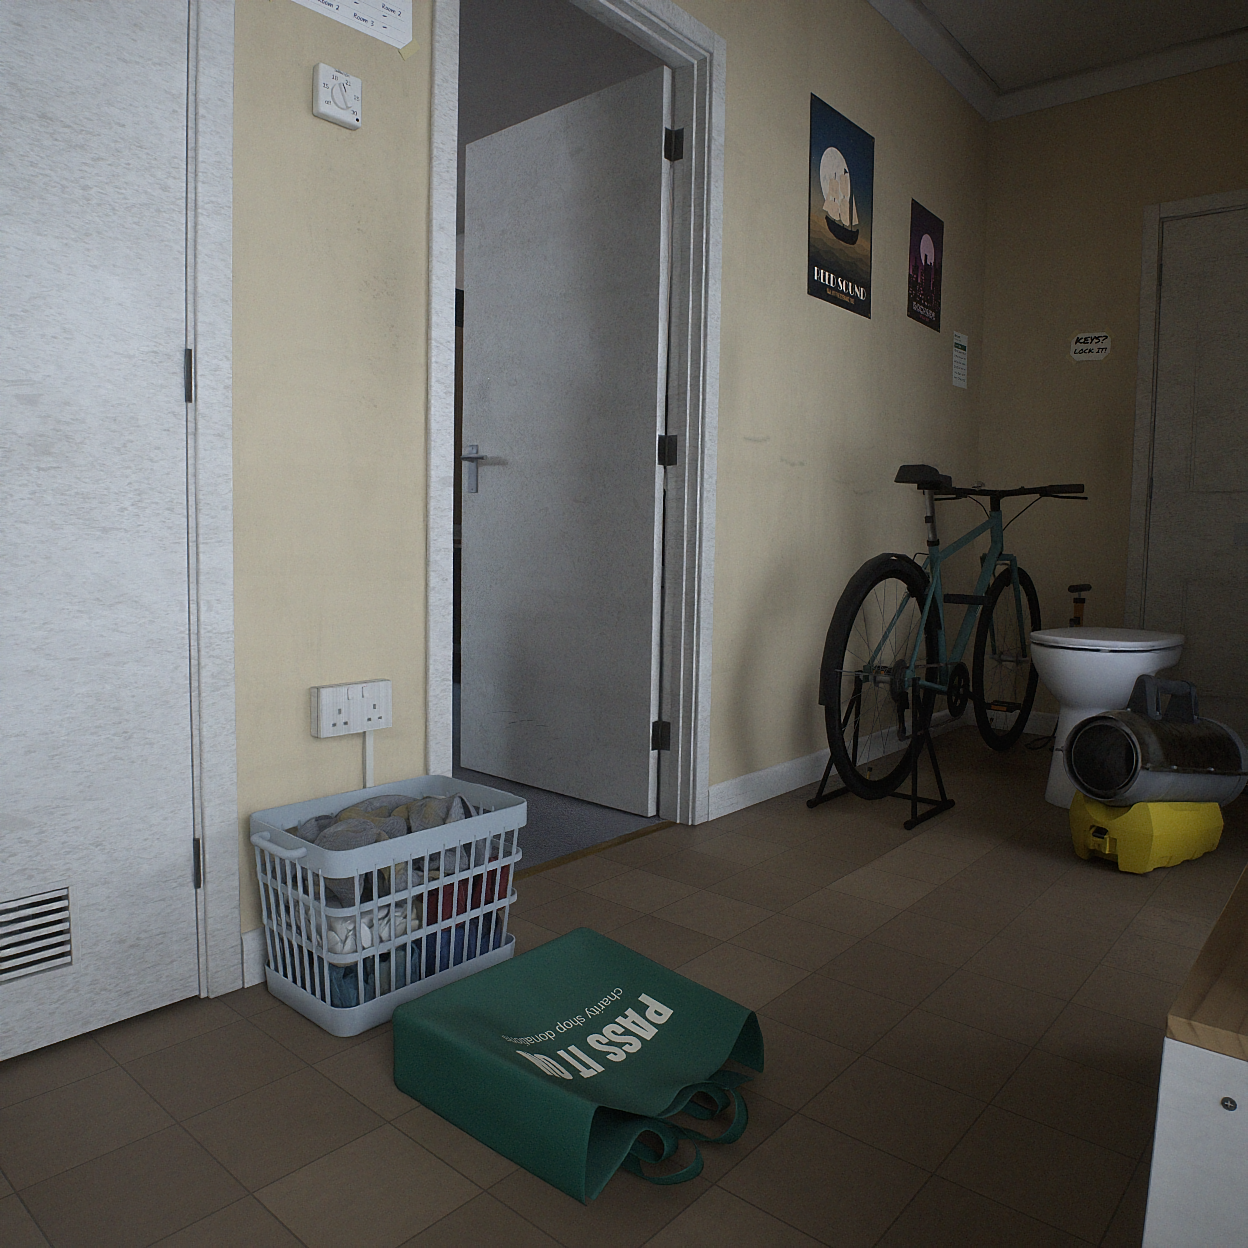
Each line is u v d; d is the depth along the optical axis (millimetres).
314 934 1389
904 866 2188
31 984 1291
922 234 3348
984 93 3649
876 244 3083
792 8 2612
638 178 2440
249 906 1544
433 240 1721
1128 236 3467
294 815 1570
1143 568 3496
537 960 1437
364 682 1661
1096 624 3616
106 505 1335
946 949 1734
